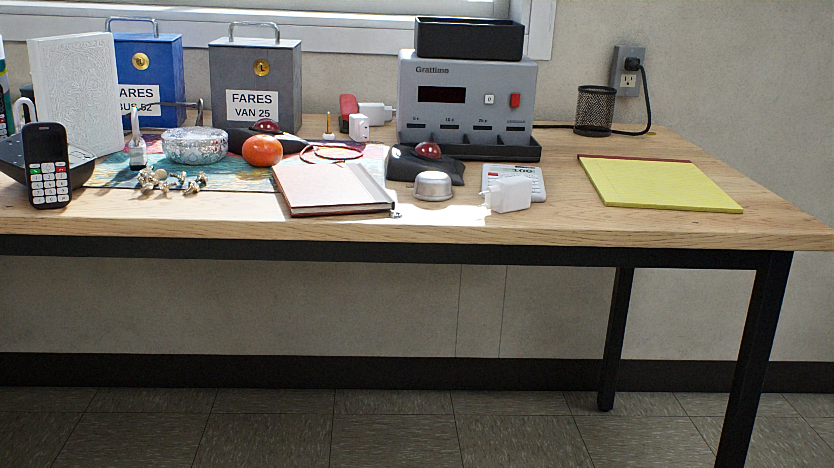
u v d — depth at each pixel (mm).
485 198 1128
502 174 1264
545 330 2011
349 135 1541
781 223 1146
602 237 1094
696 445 1872
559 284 1966
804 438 1919
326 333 1981
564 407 2005
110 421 1861
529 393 2061
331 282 1931
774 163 1880
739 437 1278
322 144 1471
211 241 1113
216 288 1920
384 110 1650
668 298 1997
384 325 1981
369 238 1076
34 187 1047
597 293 1981
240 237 1066
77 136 1271
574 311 1996
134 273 1895
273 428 1863
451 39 1420
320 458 1762
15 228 1044
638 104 1810
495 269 1942
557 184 1291
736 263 1170
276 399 1982
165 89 1503
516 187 1129
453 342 2009
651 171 1366
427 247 1134
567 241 1093
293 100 1496
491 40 1425
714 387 2099
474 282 1951
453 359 2025
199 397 1976
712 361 2069
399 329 1988
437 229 1077
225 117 1507
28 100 1293
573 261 1154
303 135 1545
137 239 1106
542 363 2044
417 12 1862
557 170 1376
